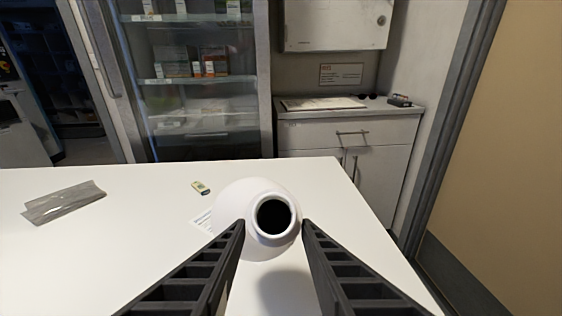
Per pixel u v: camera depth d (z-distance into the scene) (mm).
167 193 590
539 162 669
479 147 853
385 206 1297
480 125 845
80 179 672
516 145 728
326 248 97
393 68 1283
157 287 69
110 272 370
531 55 675
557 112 622
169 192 594
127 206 540
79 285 350
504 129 761
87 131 3838
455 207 976
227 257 90
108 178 674
